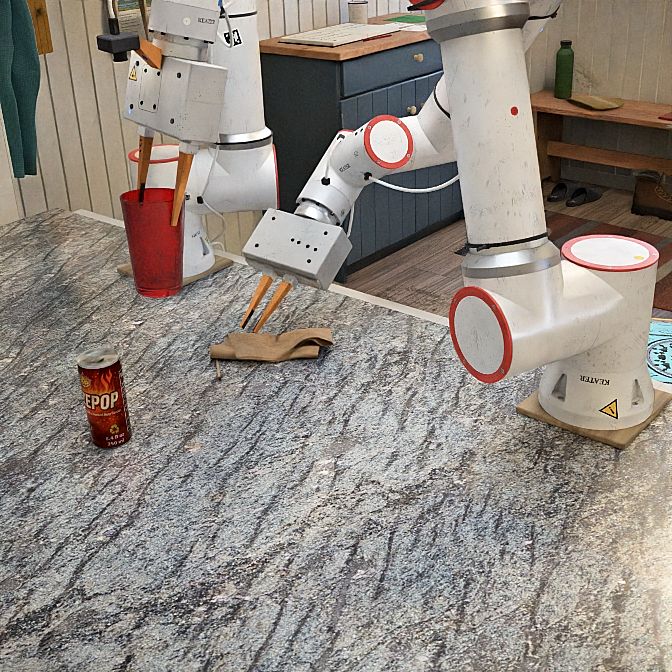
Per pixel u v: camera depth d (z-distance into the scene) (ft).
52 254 5.968
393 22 12.690
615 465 3.635
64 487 3.641
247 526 3.381
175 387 4.333
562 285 3.493
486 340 3.485
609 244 3.785
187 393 4.278
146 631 2.919
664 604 2.936
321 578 3.115
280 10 11.848
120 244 6.084
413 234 13.221
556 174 15.563
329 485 3.591
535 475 3.597
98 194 10.425
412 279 12.096
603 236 3.870
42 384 4.406
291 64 11.241
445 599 3.001
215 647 2.848
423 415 4.028
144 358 4.609
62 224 6.494
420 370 4.392
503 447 3.781
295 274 4.503
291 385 4.309
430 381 4.294
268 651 2.826
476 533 3.296
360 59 11.025
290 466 3.717
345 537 3.304
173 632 2.912
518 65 3.294
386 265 12.561
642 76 14.289
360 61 11.034
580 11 14.550
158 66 3.457
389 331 4.778
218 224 12.001
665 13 13.706
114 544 3.314
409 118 4.491
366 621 2.926
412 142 4.396
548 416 3.921
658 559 3.130
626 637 2.817
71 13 9.554
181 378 4.409
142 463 3.774
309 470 3.687
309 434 3.925
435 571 3.124
